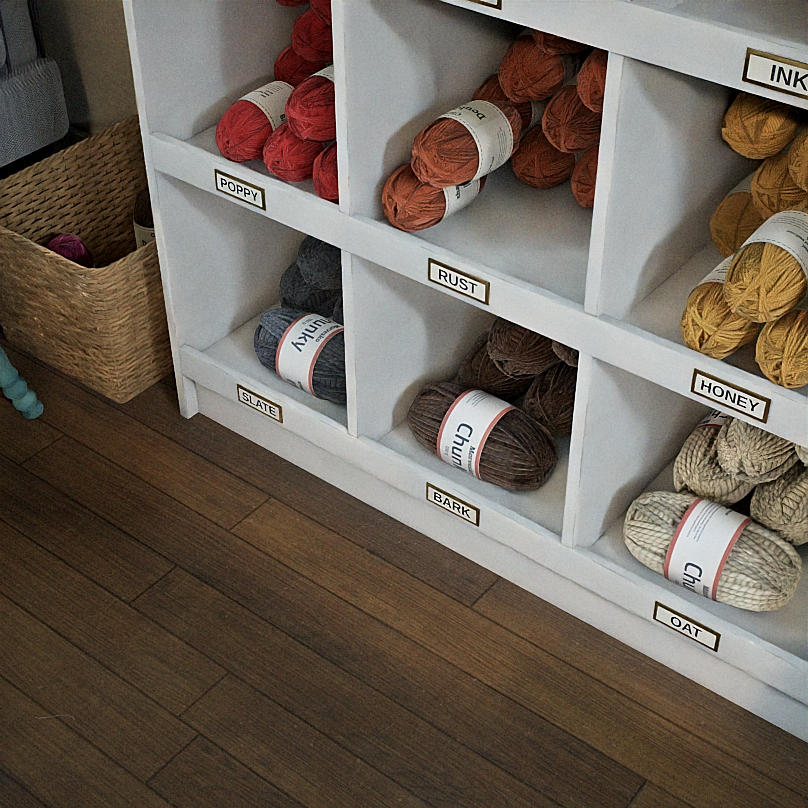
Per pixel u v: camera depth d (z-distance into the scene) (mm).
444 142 1366
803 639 1428
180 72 1598
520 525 1525
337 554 1664
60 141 2354
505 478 1571
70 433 1850
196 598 1607
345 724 1460
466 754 1429
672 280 1400
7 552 1669
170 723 1462
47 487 1763
